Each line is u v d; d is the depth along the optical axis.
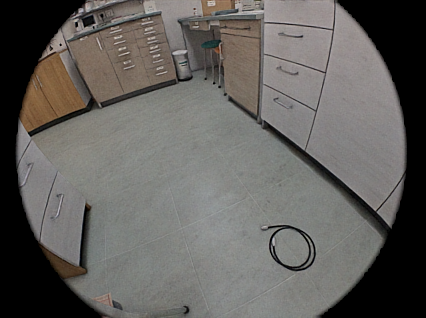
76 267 0.643
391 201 0.539
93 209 0.972
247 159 1.110
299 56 0.748
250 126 1.378
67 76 1.772
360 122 0.592
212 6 1.553
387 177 0.542
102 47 1.752
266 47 0.928
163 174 1.113
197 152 1.230
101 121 1.858
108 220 0.905
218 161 1.132
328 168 0.828
